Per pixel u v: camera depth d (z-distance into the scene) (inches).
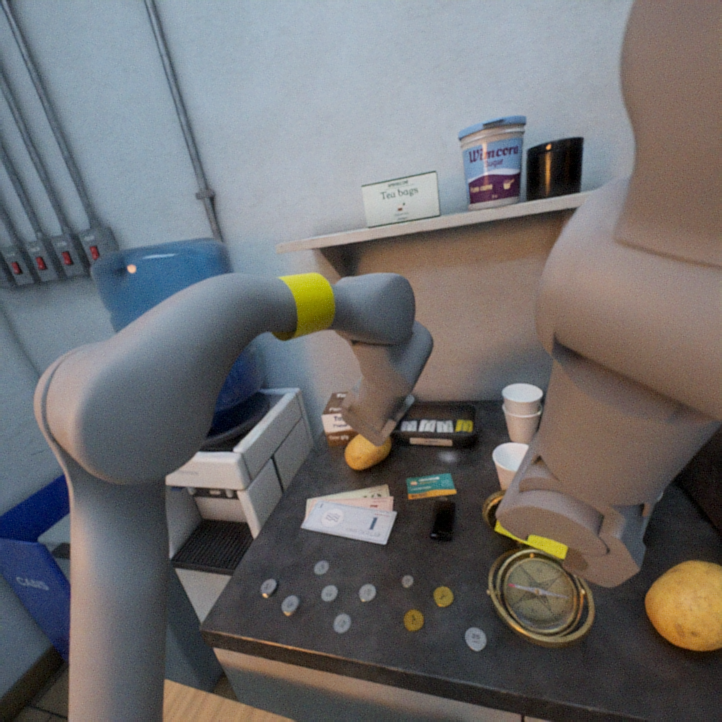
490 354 34.19
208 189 34.97
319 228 33.70
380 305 12.25
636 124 3.63
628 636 15.52
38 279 43.56
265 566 21.83
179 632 42.15
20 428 50.15
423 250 32.10
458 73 26.66
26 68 34.92
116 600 7.03
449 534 21.35
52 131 35.74
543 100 26.02
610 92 24.94
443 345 35.03
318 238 26.08
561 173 23.26
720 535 19.05
